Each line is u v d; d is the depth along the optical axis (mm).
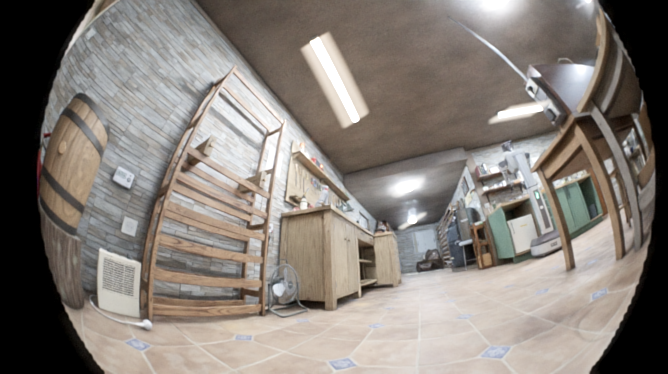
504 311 511
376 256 2755
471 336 416
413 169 3382
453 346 390
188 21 855
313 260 1437
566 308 234
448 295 1204
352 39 1540
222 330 553
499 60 1558
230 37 1328
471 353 310
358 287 1777
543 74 573
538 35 1055
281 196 1844
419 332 590
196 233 907
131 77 520
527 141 2792
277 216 1708
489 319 498
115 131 471
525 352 188
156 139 734
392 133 2853
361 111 2429
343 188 3778
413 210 5677
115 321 168
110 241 388
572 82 465
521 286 746
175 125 867
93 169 247
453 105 2306
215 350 358
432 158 3324
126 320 230
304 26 1382
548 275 669
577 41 731
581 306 172
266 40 1450
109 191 432
